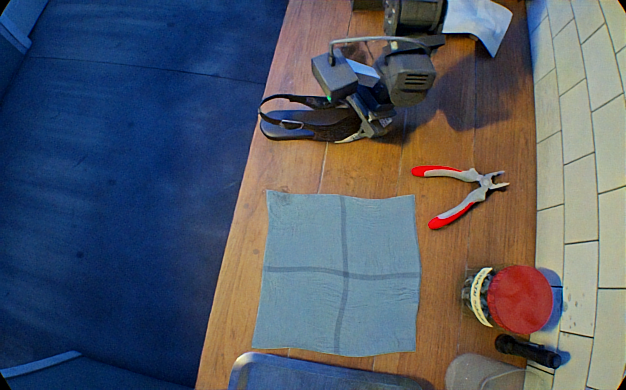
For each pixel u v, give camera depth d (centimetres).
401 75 41.3
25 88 162.2
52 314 134.4
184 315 137.0
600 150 44.8
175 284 140.1
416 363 52.5
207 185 151.2
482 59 67.4
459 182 60.4
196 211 148.1
